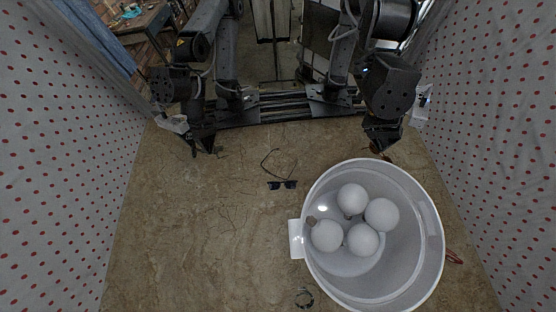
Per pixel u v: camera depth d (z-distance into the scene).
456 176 0.512
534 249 0.315
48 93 0.340
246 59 2.375
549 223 0.290
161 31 1.995
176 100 0.313
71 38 0.372
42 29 0.327
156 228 0.494
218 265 0.451
